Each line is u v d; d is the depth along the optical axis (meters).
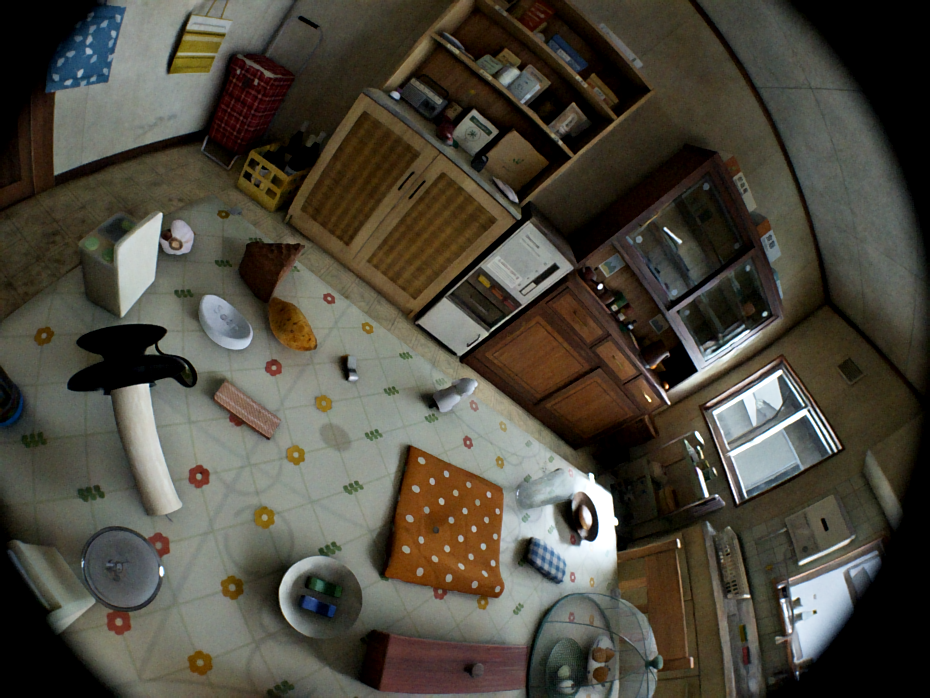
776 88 0.819
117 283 0.259
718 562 1.105
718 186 1.159
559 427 2.230
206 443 0.317
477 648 0.324
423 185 1.380
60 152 0.629
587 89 1.095
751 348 1.948
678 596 0.602
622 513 2.089
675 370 1.977
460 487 0.533
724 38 0.862
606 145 1.439
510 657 0.338
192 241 0.403
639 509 2.108
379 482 0.451
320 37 1.200
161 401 0.299
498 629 0.405
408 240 1.558
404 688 0.241
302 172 1.561
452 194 1.383
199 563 0.236
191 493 0.273
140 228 0.254
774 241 1.219
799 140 0.924
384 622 0.322
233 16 0.903
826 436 1.230
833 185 0.868
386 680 0.238
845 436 1.055
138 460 0.215
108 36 0.459
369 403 0.521
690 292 1.532
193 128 1.338
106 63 0.534
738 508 1.468
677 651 0.484
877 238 0.719
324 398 0.470
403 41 1.264
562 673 0.340
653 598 0.648
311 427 0.429
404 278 1.693
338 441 0.446
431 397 0.624
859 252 0.911
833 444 1.139
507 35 1.172
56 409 0.197
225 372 0.381
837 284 1.288
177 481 0.269
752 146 1.171
